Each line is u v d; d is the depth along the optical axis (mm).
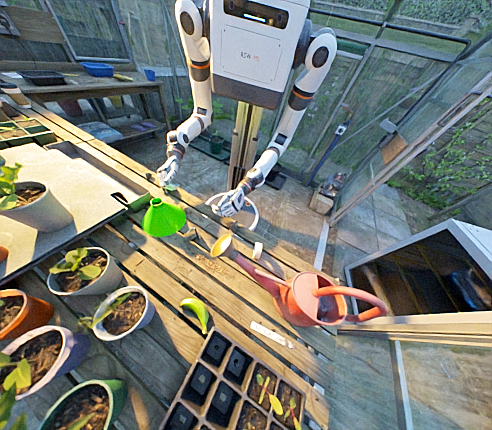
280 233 1571
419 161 2434
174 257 454
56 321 322
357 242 1692
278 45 436
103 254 344
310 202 1993
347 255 1547
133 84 1459
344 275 1391
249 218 1295
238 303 406
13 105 835
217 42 462
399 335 517
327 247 1573
